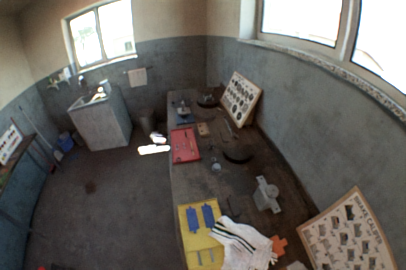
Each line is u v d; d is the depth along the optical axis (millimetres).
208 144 881
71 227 1015
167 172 1776
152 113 2126
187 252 427
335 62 418
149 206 1408
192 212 554
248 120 1009
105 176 1667
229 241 433
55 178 1496
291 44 656
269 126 843
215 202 597
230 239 443
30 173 1102
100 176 1658
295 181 627
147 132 2279
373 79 254
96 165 1801
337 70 302
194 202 586
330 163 419
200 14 1548
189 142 896
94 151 2026
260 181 569
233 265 369
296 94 564
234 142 898
